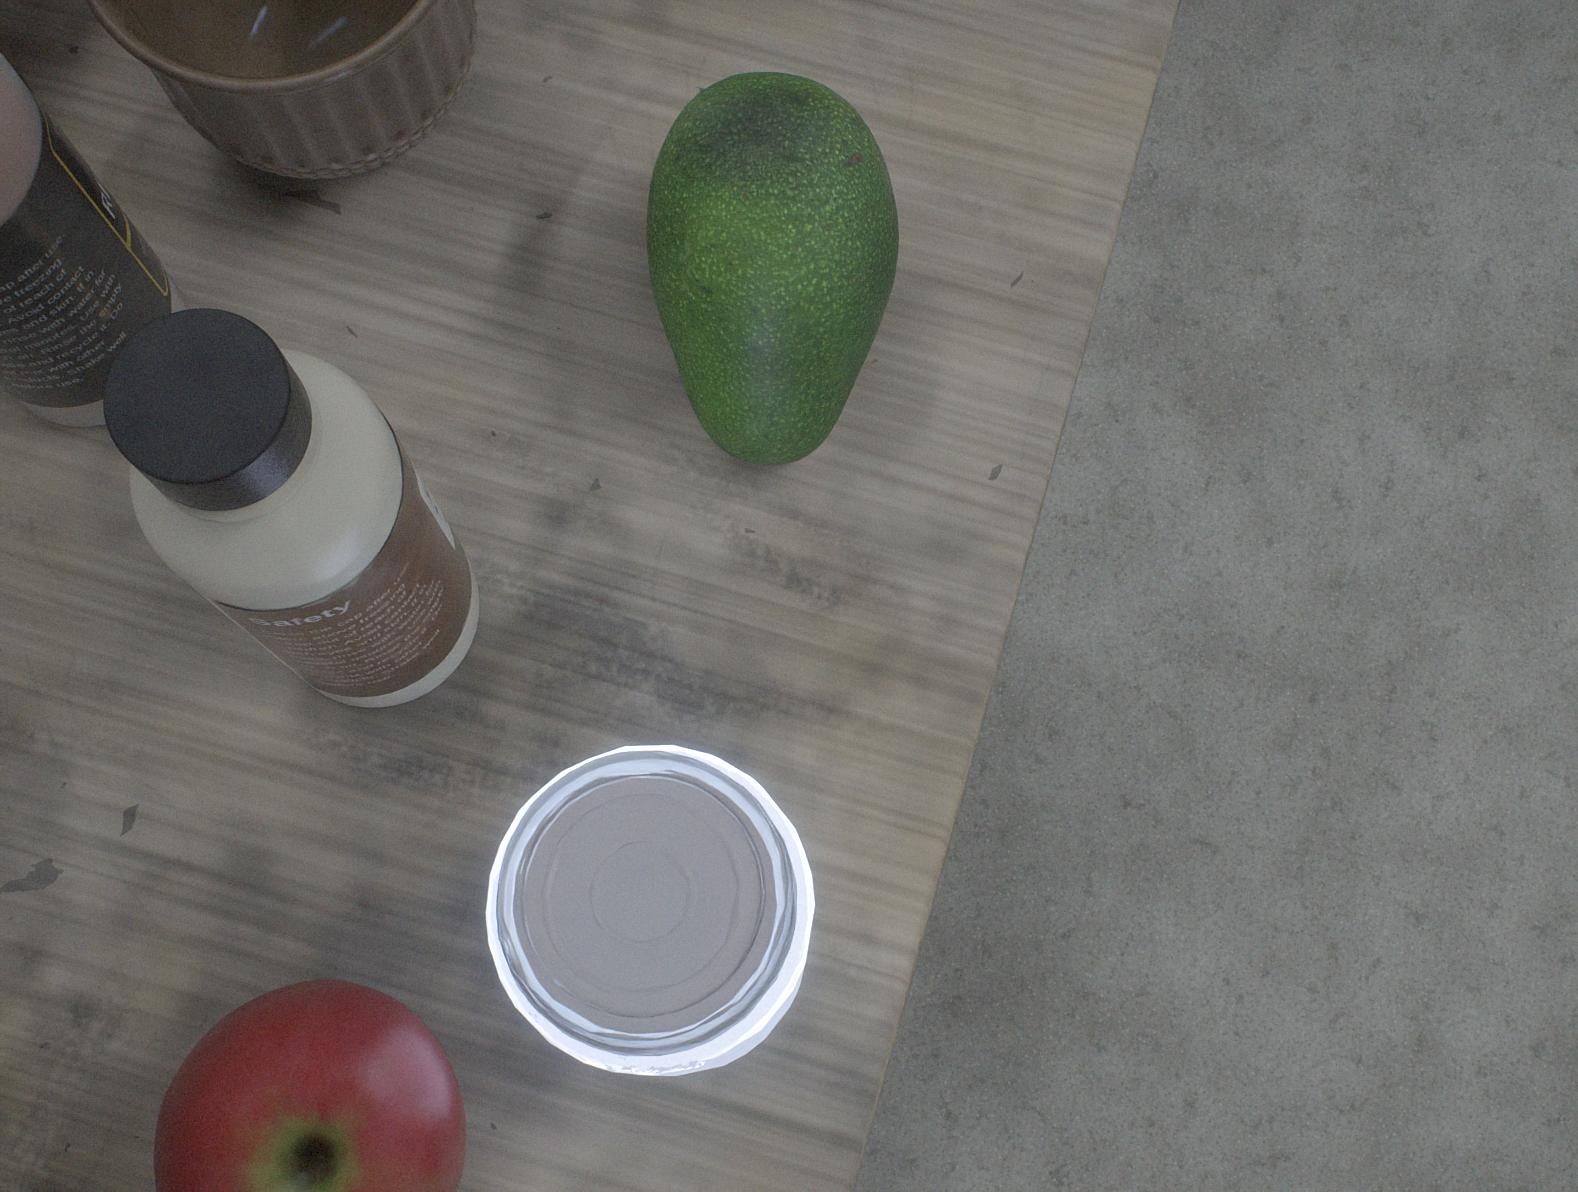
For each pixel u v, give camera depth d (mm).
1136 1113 1342
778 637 497
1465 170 1516
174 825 484
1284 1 1550
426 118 492
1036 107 534
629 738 491
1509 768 1402
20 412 510
